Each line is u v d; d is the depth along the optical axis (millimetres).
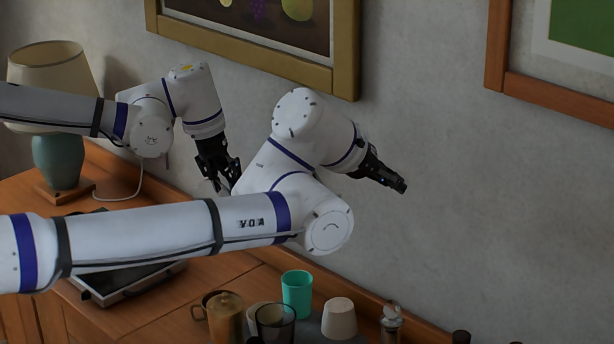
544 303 1657
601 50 1371
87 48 2647
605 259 1516
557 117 1499
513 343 1462
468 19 1573
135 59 2459
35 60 2570
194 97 1988
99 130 1834
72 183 2606
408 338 1956
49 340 2421
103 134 1844
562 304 1624
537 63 1475
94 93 2495
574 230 1549
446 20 1611
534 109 1531
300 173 1444
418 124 1753
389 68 1760
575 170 1507
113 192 2639
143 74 2453
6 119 1791
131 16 2402
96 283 2123
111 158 2711
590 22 1368
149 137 1848
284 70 1954
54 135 2512
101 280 2135
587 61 1398
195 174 2422
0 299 2642
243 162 2236
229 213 1312
